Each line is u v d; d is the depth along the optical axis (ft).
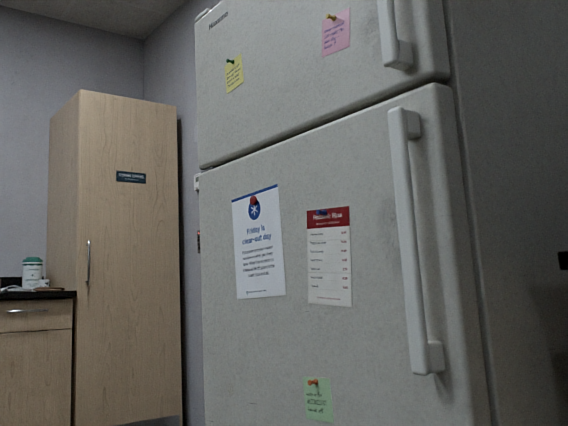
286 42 4.371
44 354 8.834
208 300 5.055
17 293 8.666
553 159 3.816
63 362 8.975
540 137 3.769
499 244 3.266
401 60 3.247
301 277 4.015
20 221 10.924
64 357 8.997
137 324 9.826
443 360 2.978
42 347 8.836
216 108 5.189
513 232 3.373
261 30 4.670
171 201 10.645
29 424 8.532
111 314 9.595
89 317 9.374
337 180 3.782
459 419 2.898
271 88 4.491
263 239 4.424
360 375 3.482
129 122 10.444
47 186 11.343
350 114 3.753
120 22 12.375
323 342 3.778
